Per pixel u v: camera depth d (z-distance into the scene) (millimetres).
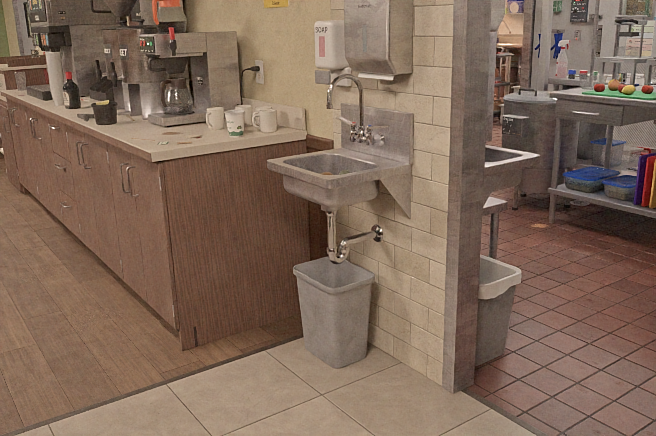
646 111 3967
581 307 3156
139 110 3594
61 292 3496
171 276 2728
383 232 2635
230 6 3340
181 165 2637
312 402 2433
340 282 2840
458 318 2373
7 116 5442
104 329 3057
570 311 3117
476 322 2441
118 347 2883
